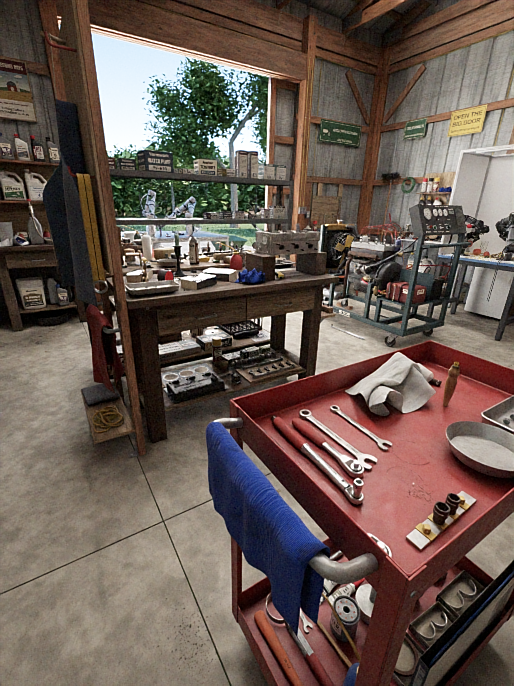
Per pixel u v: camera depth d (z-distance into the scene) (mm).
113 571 1247
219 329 3056
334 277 2117
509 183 3683
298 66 4543
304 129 4886
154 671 982
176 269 2191
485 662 1016
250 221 2359
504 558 1322
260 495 495
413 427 775
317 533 1408
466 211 3886
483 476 636
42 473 1689
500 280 4026
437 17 4547
